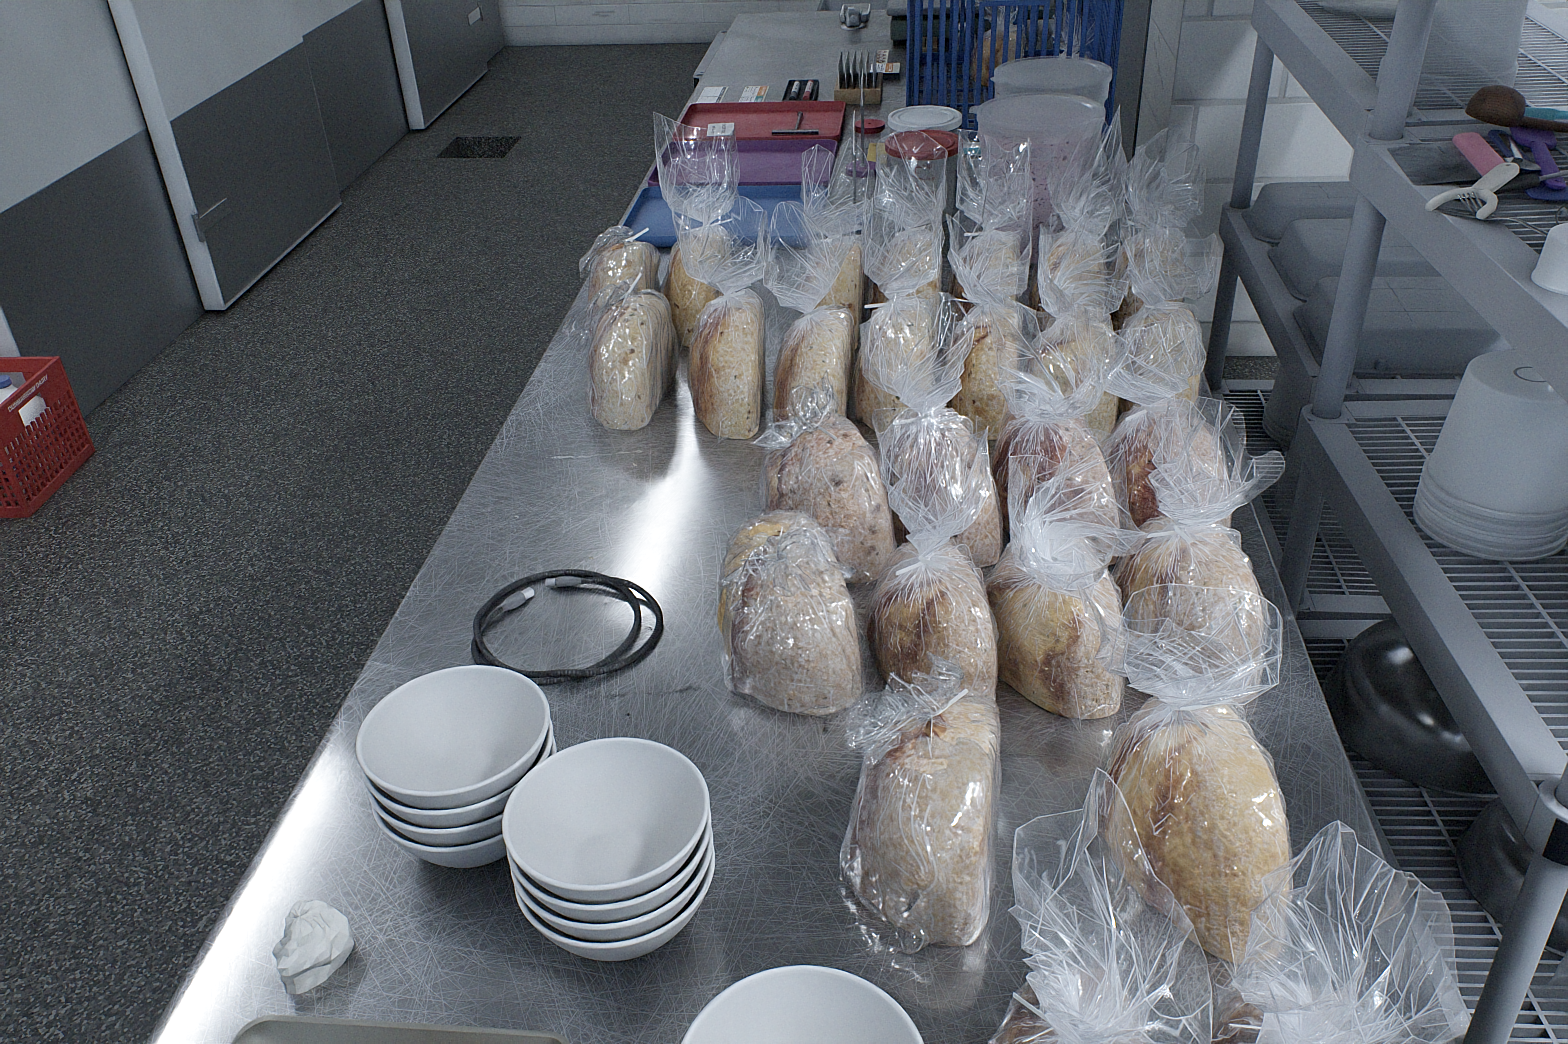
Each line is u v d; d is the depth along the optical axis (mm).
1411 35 1761
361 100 5447
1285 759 1133
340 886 1061
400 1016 955
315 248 4759
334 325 4178
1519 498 1693
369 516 3206
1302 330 2331
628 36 7147
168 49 3948
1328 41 2289
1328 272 2421
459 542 1476
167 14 3942
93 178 3732
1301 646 1259
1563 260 1381
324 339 4091
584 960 988
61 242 3601
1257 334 3673
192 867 2274
